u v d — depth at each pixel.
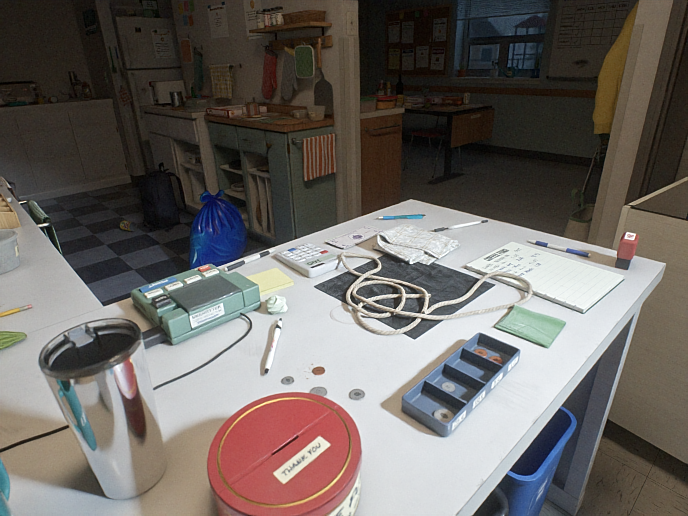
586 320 0.729
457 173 4.760
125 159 4.812
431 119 6.364
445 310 0.770
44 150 4.253
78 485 0.466
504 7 5.103
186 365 0.651
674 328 1.168
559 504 1.238
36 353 0.688
